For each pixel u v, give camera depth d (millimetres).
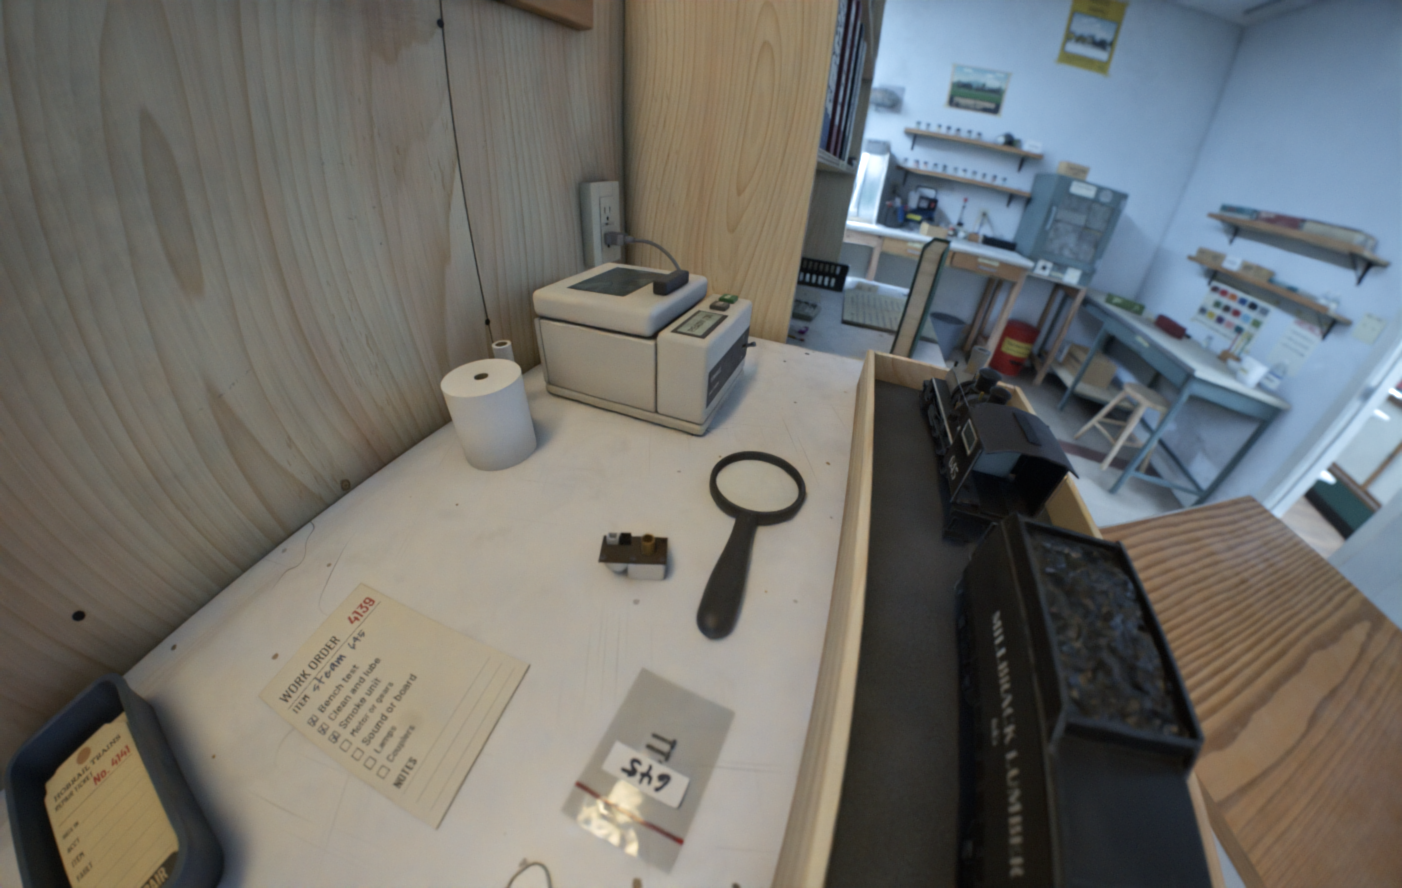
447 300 367
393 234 294
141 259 143
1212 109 1589
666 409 405
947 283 2979
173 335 170
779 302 597
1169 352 1465
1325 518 1608
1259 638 334
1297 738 231
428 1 235
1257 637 335
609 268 468
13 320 92
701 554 297
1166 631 360
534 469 359
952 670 208
